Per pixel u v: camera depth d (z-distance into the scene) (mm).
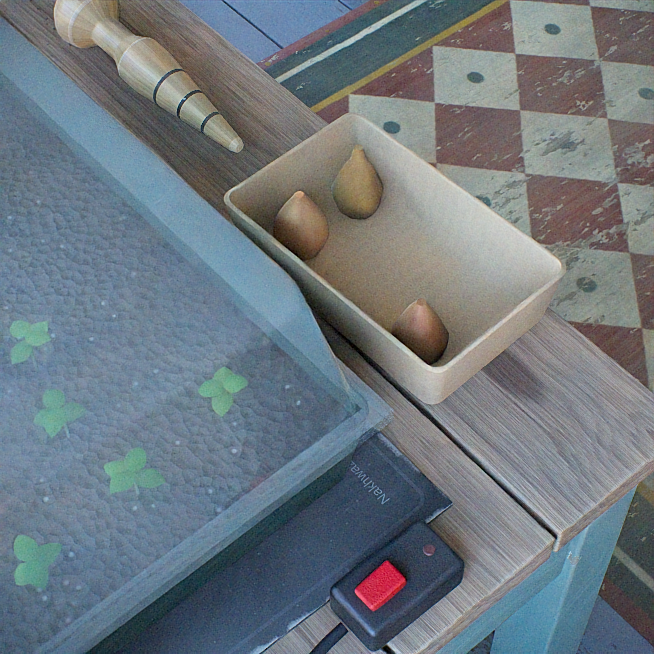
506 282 732
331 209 772
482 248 735
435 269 743
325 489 645
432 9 2124
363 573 607
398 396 695
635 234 1823
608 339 1711
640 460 669
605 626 1466
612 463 668
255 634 609
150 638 609
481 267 741
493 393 695
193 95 805
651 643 1452
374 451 670
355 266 745
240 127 821
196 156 805
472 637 727
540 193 1872
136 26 881
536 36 2082
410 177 753
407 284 736
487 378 701
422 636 611
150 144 812
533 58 2049
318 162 765
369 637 593
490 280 737
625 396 693
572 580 775
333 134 761
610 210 1851
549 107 1981
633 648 1450
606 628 1465
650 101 1988
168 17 887
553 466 667
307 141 749
